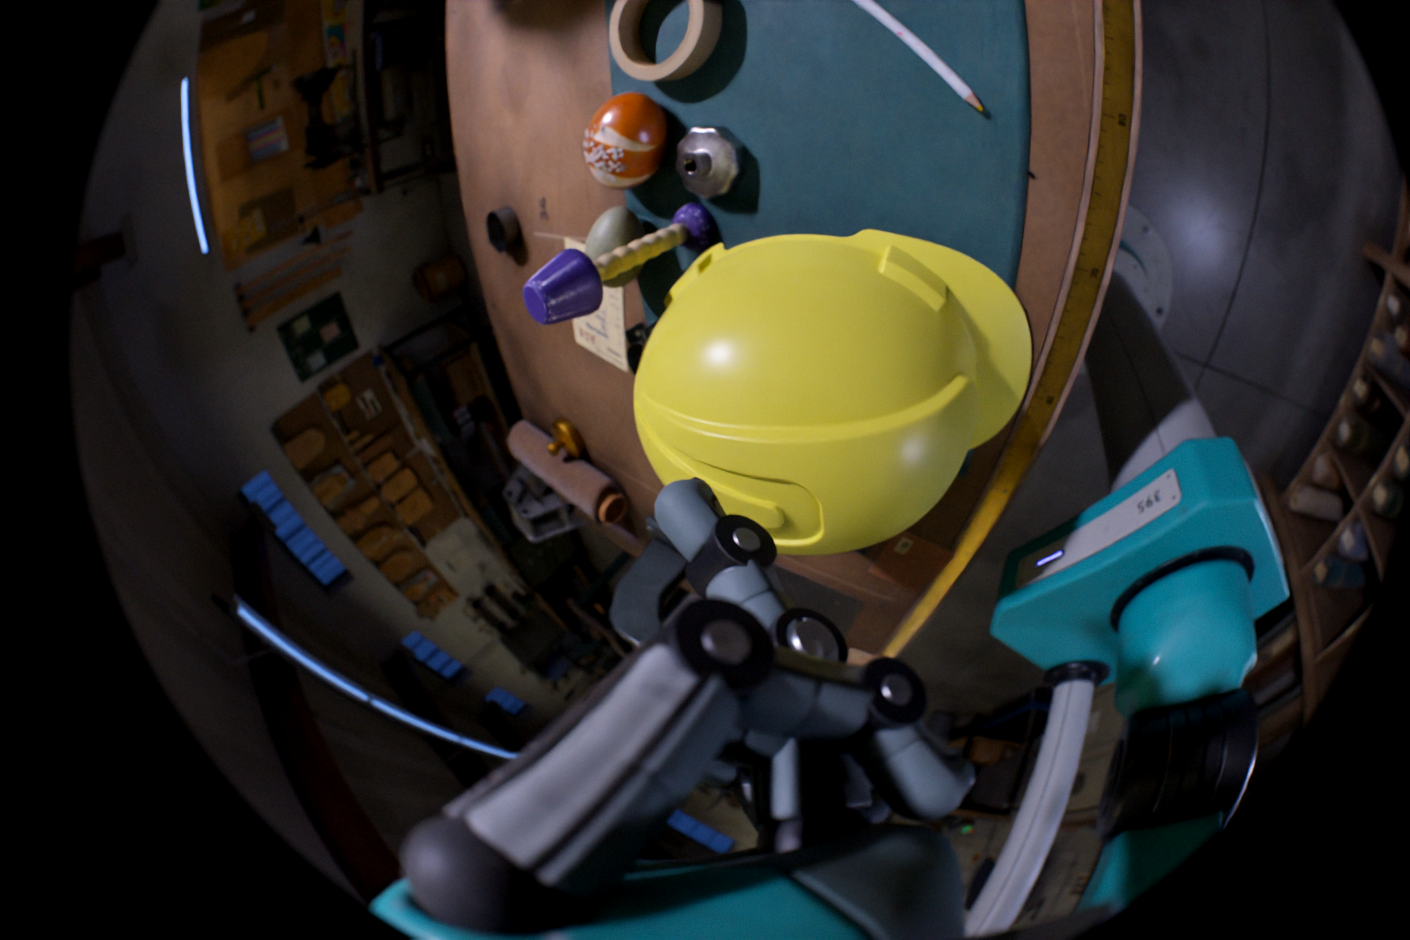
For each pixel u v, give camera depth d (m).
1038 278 0.229
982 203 0.230
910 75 0.215
